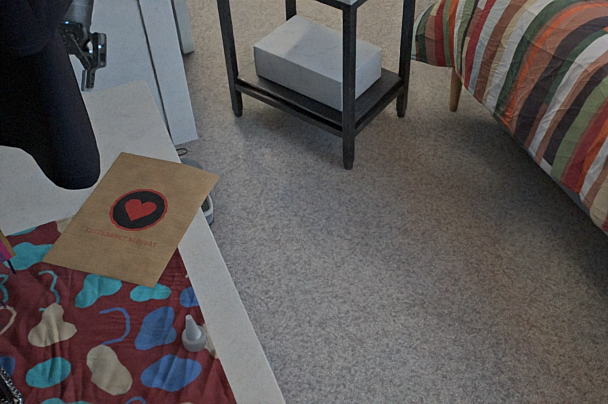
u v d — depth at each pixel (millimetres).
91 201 1103
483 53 1735
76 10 1185
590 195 1507
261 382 876
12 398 811
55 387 876
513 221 1807
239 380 878
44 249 1036
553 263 1708
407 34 1896
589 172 1506
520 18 1627
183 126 2009
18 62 500
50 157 534
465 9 1780
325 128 1900
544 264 1706
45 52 484
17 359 905
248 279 1691
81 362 900
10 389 804
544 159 1610
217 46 2403
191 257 1021
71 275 1001
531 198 1864
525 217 1816
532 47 1593
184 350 910
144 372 888
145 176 1142
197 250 1030
